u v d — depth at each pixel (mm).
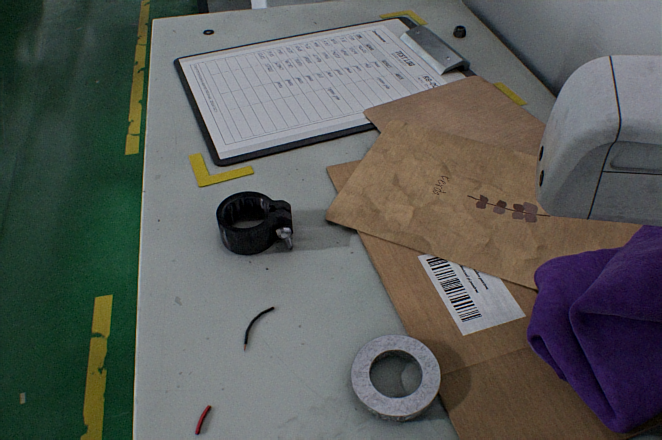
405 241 410
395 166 476
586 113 223
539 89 584
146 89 2315
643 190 243
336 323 363
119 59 2513
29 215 1746
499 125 525
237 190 460
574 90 239
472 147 495
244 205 423
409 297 375
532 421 309
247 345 350
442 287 381
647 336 329
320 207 445
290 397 324
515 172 470
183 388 328
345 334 357
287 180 470
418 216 431
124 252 1630
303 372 336
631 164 237
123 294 1515
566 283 359
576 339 336
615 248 393
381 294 381
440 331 354
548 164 250
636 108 213
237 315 367
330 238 420
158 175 474
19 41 2665
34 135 2071
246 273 394
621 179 242
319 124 524
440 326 357
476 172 470
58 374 1331
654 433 307
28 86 2341
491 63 625
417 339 350
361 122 528
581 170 240
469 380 329
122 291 1523
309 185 465
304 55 626
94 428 1230
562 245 407
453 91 567
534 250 403
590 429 305
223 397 324
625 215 258
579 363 324
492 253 401
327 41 653
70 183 1863
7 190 1836
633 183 242
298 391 327
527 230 419
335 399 323
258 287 385
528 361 338
